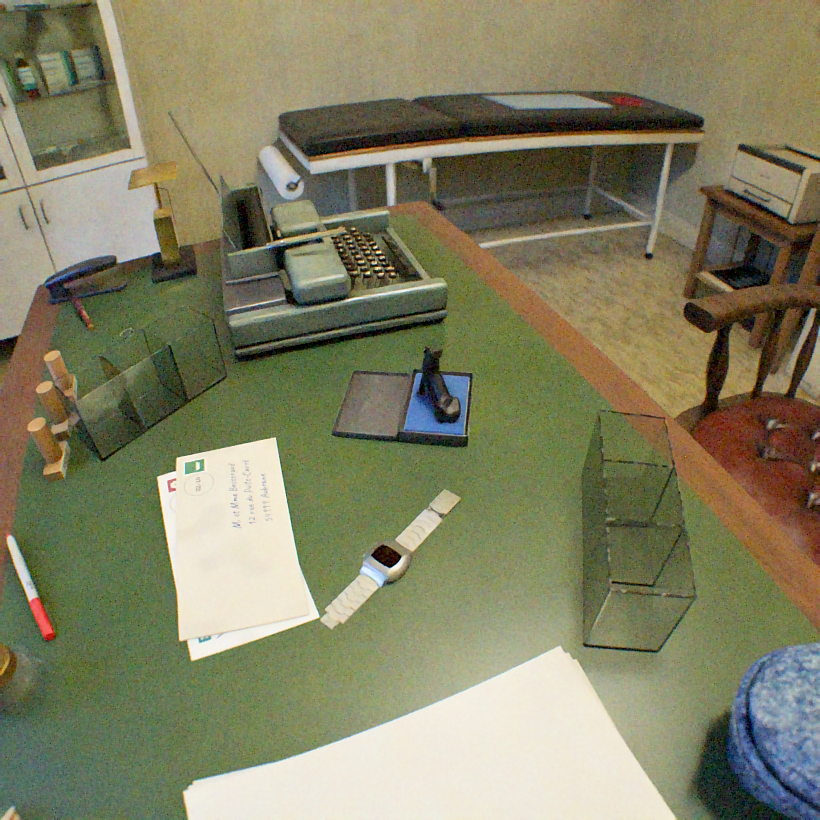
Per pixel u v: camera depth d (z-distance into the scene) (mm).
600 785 329
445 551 490
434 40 2248
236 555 485
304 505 532
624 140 2173
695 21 2272
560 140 2076
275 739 363
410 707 383
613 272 2557
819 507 832
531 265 2601
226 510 524
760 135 2177
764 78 2060
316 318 703
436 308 751
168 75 1950
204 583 462
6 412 647
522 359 704
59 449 559
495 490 542
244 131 2219
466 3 2180
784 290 987
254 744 359
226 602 448
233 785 332
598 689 387
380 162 1889
